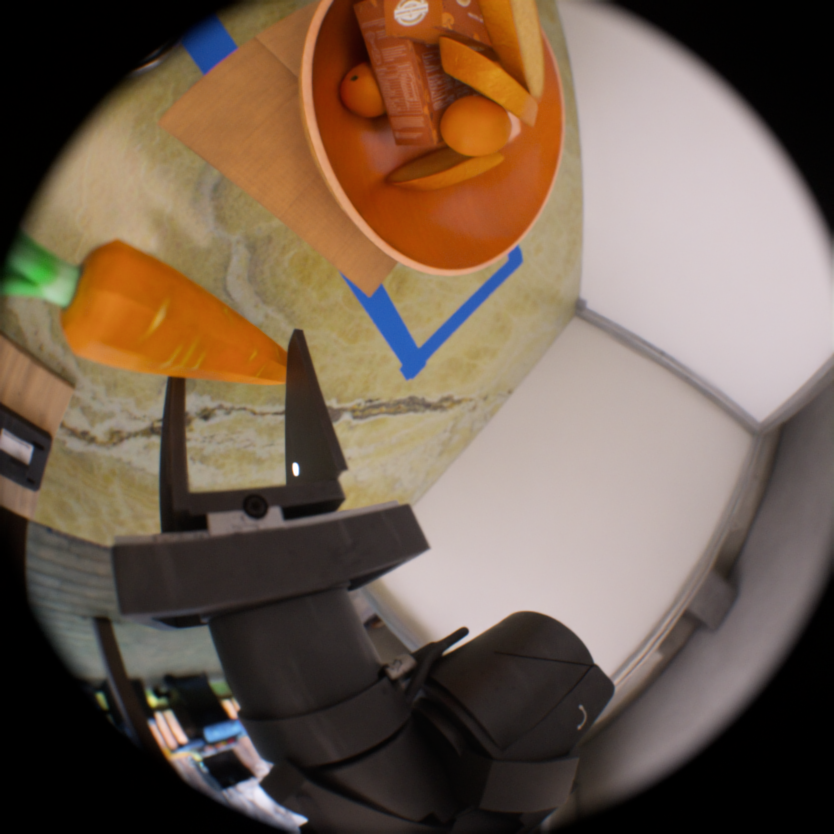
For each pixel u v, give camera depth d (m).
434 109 0.154
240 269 0.233
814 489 0.626
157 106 0.091
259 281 0.253
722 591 0.917
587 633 0.524
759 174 0.187
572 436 0.749
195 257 0.196
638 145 0.348
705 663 0.709
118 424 0.204
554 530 0.666
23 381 0.100
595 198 0.535
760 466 1.017
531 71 0.123
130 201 0.126
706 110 0.181
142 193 0.130
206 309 0.073
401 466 0.638
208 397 0.274
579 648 0.091
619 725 0.847
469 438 0.810
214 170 0.162
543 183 0.296
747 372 0.486
